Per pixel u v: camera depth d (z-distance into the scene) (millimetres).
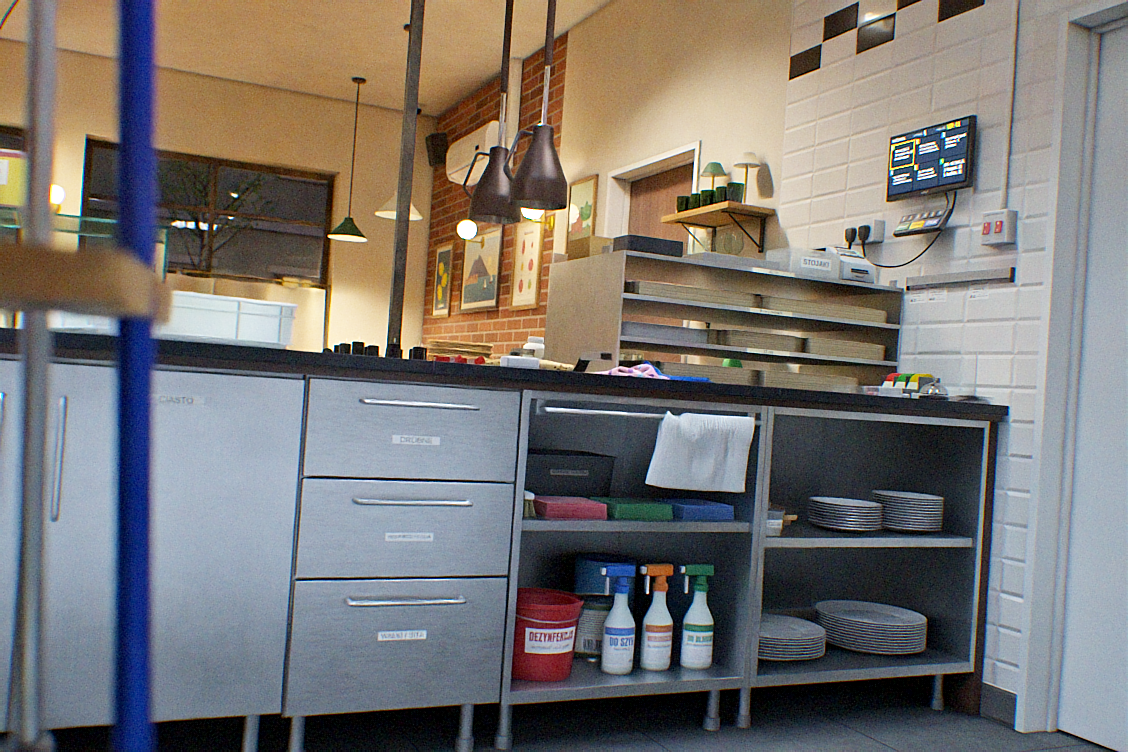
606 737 2653
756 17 4406
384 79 7477
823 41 3985
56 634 2034
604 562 3111
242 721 2584
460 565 2386
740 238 4401
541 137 3085
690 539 2999
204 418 2144
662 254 3107
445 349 3684
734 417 2630
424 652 2353
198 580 2145
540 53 6549
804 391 2754
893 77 3620
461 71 7157
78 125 7329
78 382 2043
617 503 2654
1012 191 3118
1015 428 3049
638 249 3072
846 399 2814
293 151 7961
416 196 8378
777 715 2943
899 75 3593
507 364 2449
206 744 2410
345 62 7135
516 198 3053
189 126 7640
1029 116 3080
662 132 5069
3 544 1993
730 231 4473
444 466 2366
